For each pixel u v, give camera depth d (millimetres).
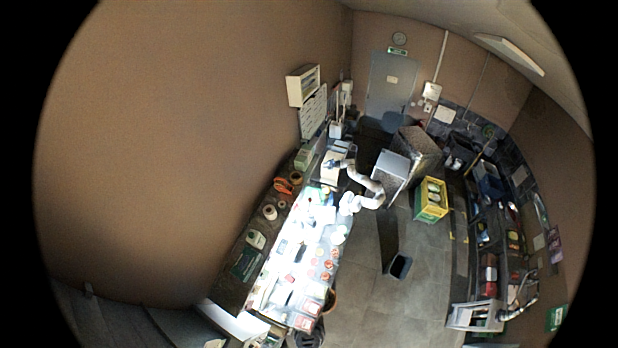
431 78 2182
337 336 1588
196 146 569
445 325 1386
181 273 583
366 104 3258
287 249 1409
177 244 557
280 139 1236
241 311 767
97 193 200
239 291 836
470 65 1553
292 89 1063
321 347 1500
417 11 927
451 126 2653
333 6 1159
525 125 1270
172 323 385
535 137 1036
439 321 1465
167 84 346
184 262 602
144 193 381
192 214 629
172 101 393
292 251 1416
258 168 1073
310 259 1459
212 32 391
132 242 336
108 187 239
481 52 1236
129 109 252
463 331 1223
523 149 1391
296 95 1094
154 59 255
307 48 1099
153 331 252
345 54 2159
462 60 1584
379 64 2454
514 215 1375
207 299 783
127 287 283
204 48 405
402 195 2842
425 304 1684
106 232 231
